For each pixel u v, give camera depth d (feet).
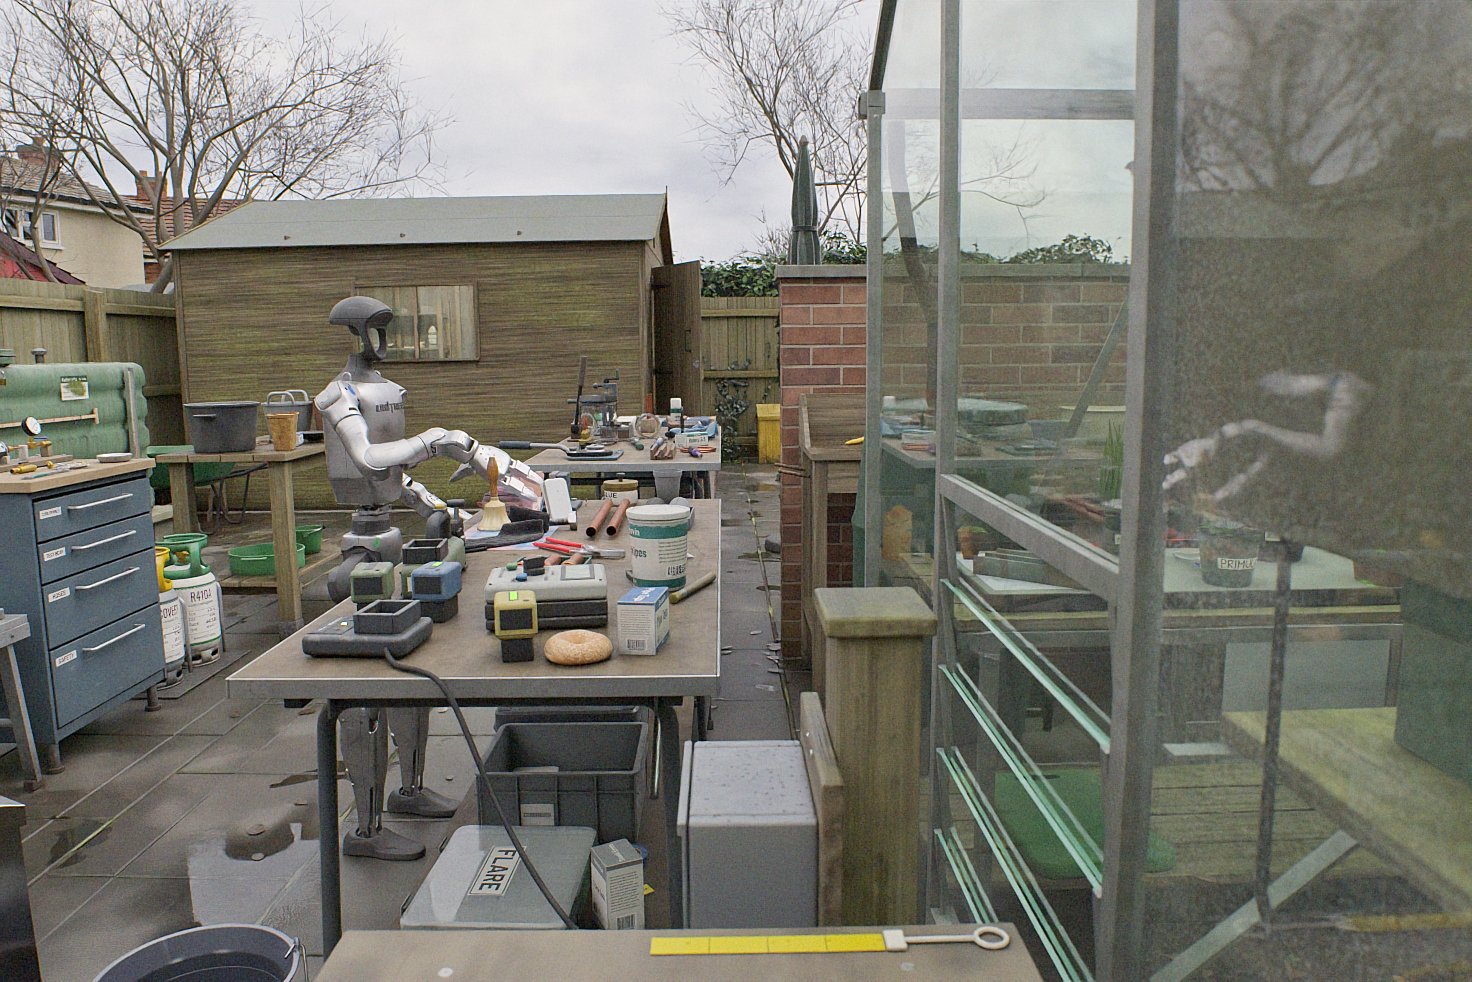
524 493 7.619
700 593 5.374
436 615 4.815
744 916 2.709
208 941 5.524
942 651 4.393
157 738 10.390
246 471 22.376
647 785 6.890
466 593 5.419
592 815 6.028
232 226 26.893
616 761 6.807
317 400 7.339
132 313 25.478
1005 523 3.292
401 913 4.969
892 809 2.823
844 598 2.924
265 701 11.554
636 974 2.272
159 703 11.316
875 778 2.810
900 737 2.795
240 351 25.414
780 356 12.726
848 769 2.806
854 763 2.804
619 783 6.002
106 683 10.155
